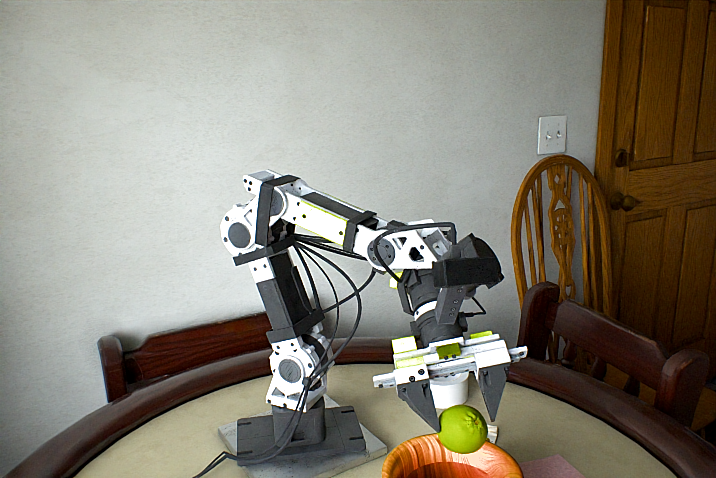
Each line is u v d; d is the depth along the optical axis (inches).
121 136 48.27
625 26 74.92
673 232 89.70
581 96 73.46
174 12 48.23
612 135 76.92
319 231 33.91
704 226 93.92
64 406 50.56
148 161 49.74
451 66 62.87
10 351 47.53
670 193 87.19
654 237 87.82
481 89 65.50
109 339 48.52
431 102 62.58
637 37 76.47
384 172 61.55
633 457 37.97
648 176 83.72
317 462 37.45
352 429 40.24
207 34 49.90
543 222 74.86
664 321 93.67
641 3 75.50
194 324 54.84
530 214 73.41
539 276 71.70
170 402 44.96
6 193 45.04
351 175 59.69
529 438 40.36
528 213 66.73
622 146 79.51
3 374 47.63
